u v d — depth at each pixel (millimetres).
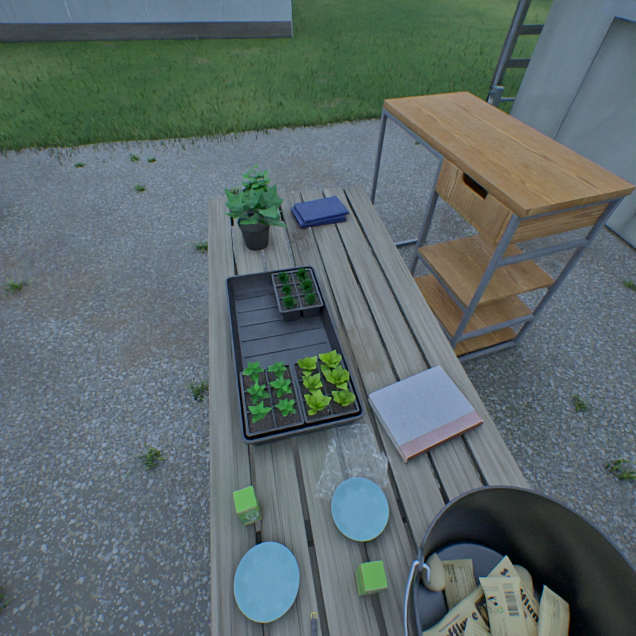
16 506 1430
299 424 814
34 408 1706
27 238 2551
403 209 2939
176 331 2036
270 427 814
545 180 1308
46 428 1643
